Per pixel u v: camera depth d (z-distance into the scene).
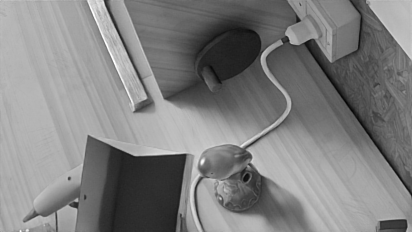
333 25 0.716
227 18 0.845
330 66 0.926
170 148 0.856
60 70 0.903
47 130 0.845
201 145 0.864
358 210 0.836
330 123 0.904
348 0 0.738
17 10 0.955
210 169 0.702
